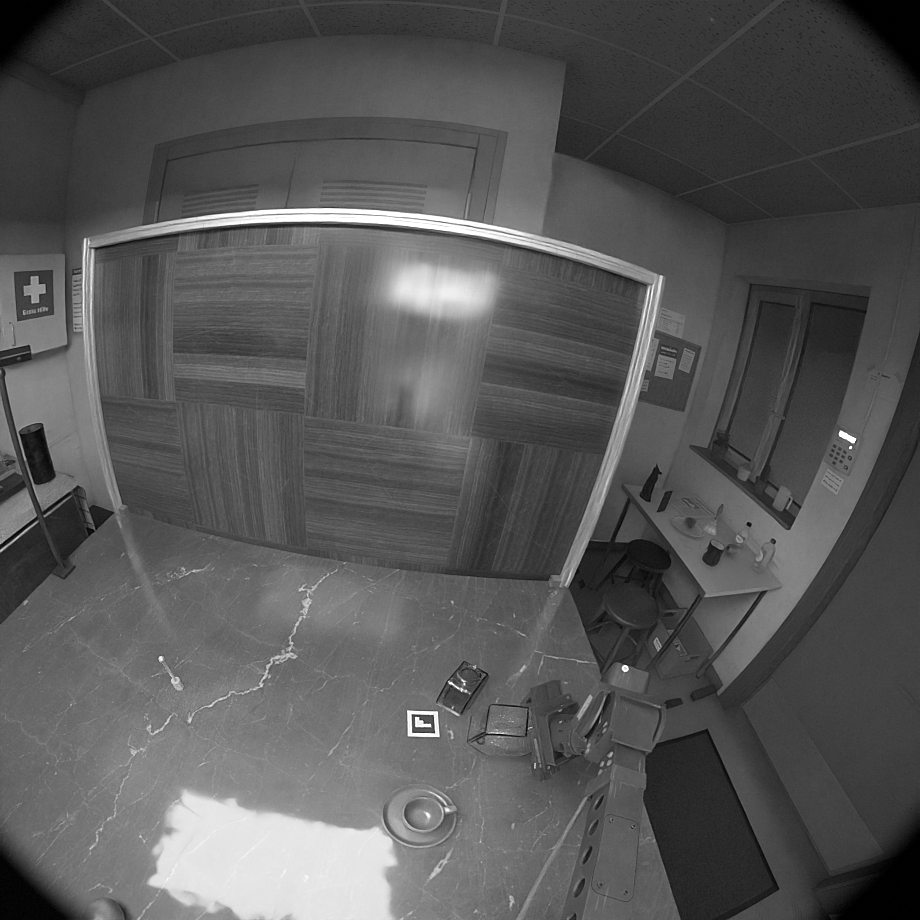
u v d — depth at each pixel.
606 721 0.268
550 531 0.975
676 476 2.269
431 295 0.724
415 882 0.293
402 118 0.830
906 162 0.359
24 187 0.548
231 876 0.232
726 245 1.694
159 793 0.300
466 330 0.757
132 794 0.275
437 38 0.690
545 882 0.297
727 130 0.761
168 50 0.531
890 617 0.634
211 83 0.682
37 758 0.229
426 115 0.837
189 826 0.275
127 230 0.554
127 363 0.725
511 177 0.938
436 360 0.782
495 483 0.908
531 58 0.725
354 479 0.890
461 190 0.952
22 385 0.832
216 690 0.534
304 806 0.380
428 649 0.771
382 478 0.892
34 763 0.220
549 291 0.725
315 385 0.792
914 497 0.634
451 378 0.799
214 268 0.659
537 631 0.862
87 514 0.977
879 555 0.752
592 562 2.455
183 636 0.617
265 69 0.693
